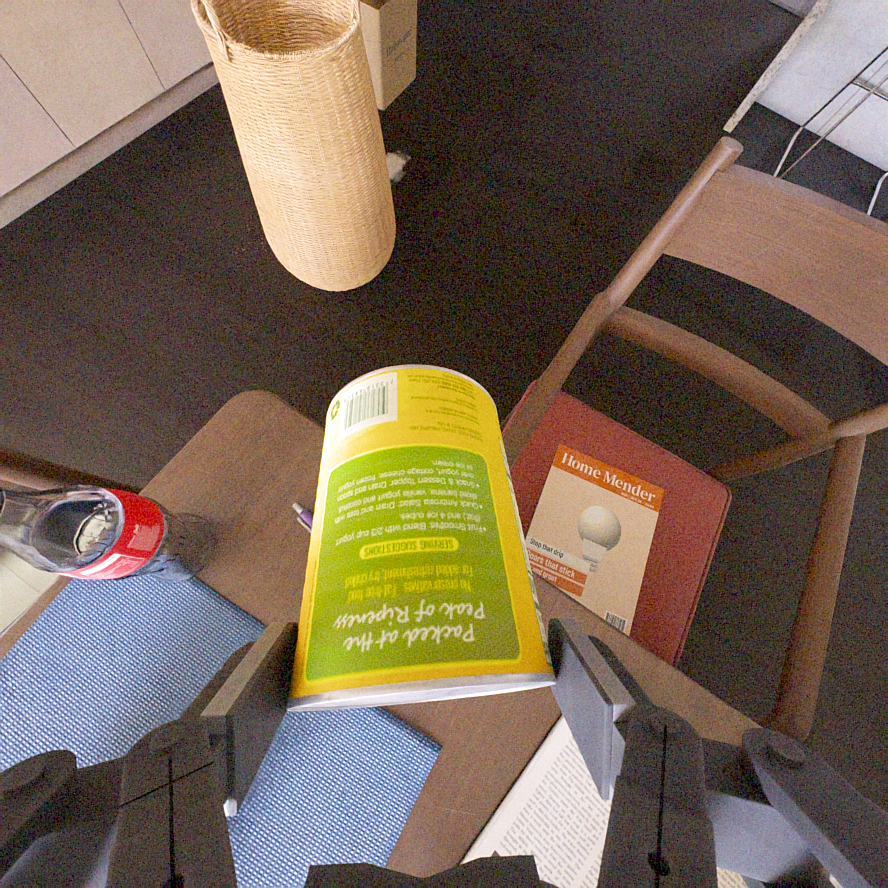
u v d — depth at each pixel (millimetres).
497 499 116
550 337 1290
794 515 1189
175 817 50
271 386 1134
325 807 262
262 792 261
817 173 1695
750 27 1991
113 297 1166
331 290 1221
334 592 96
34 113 1070
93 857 59
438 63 1647
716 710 308
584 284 1372
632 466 671
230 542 307
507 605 95
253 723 83
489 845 264
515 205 1450
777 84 1722
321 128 770
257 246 1275
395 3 1295
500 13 1800
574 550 614
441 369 139
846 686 1052
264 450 332
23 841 53
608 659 100
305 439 338
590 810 275
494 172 1490
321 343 1193
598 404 1232
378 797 267
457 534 100
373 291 1270
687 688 311
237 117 784
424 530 99
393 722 281
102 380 1087
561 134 1595
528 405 474
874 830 54
